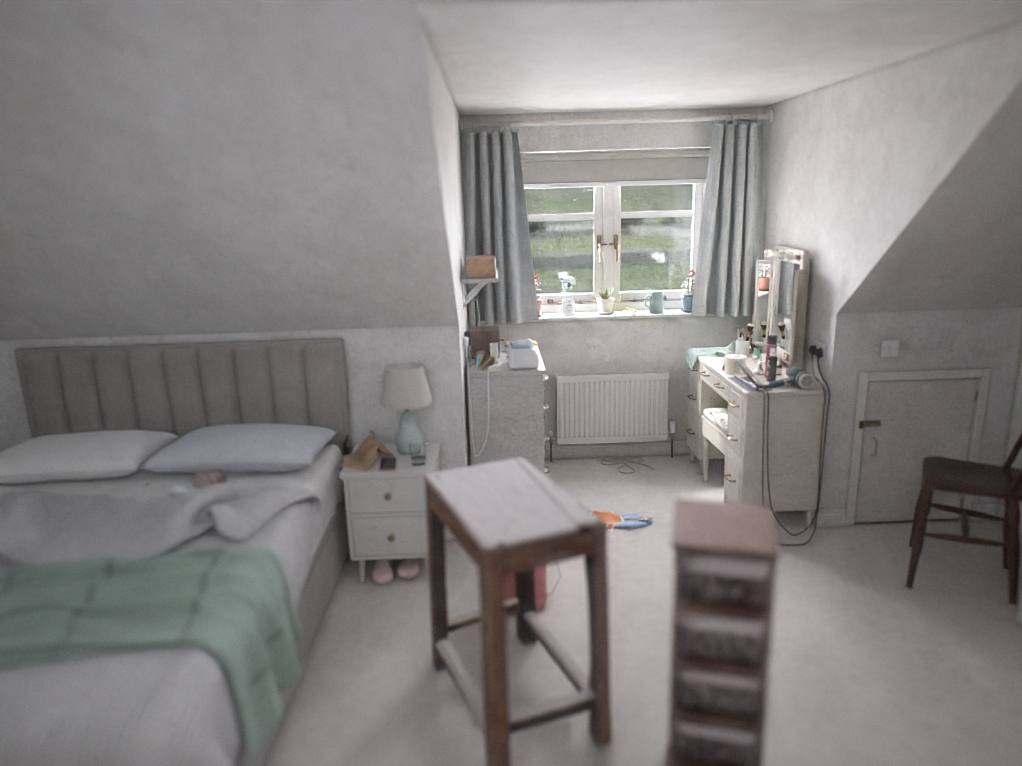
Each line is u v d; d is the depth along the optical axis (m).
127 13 1.919
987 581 3.212
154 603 1.977
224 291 3.136
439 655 2.691
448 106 3.204
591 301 4.768
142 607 1.973
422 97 2.212
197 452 3.031
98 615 1.965
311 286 3.126
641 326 4.671
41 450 3.099
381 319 3.400
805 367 3.885
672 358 4.729
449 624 2.708
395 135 2.350
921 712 2.425
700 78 3.189
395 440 3.403
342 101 2.215
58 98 2.164
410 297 3.236
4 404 3.523
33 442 3.196
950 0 1.967
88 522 2.516
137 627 1.917
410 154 2.430
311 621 2.835
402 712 2.499
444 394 3.563
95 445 3.108
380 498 3.231
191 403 3.458
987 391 3.613
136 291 3.111
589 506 4.108
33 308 3.202
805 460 3.653
